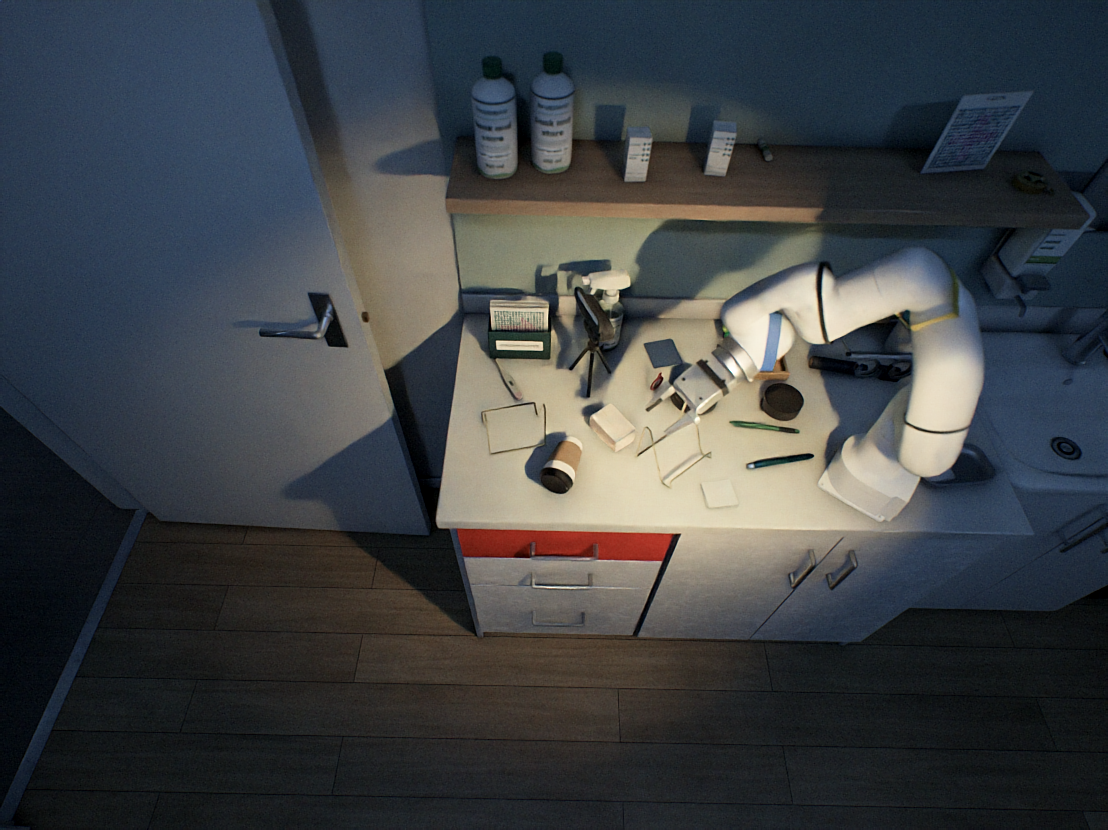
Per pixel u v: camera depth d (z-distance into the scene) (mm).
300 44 1016
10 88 899
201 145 958
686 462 1247
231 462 1738
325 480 1794
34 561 1992
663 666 1842
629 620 1668
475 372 1373
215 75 870
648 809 1630
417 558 2025
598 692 1796
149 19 815
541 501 1189
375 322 1534
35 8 811
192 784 1642
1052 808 1650
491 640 1876
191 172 997
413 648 1858
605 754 1703
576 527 1175
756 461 1238
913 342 861
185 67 863
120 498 2046
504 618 1671
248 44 834
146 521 2082
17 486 2150
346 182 1221
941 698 1806
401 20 985
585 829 1602
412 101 1089
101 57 858
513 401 1328
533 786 1655
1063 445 1480
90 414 1577
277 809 1613
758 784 1669
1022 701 1805
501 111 956
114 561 1995
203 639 1861
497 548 1305
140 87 889
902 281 825
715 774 1680
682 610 1598
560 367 1387
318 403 1490
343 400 1475
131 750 1685
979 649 1890
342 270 1148
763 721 1760
